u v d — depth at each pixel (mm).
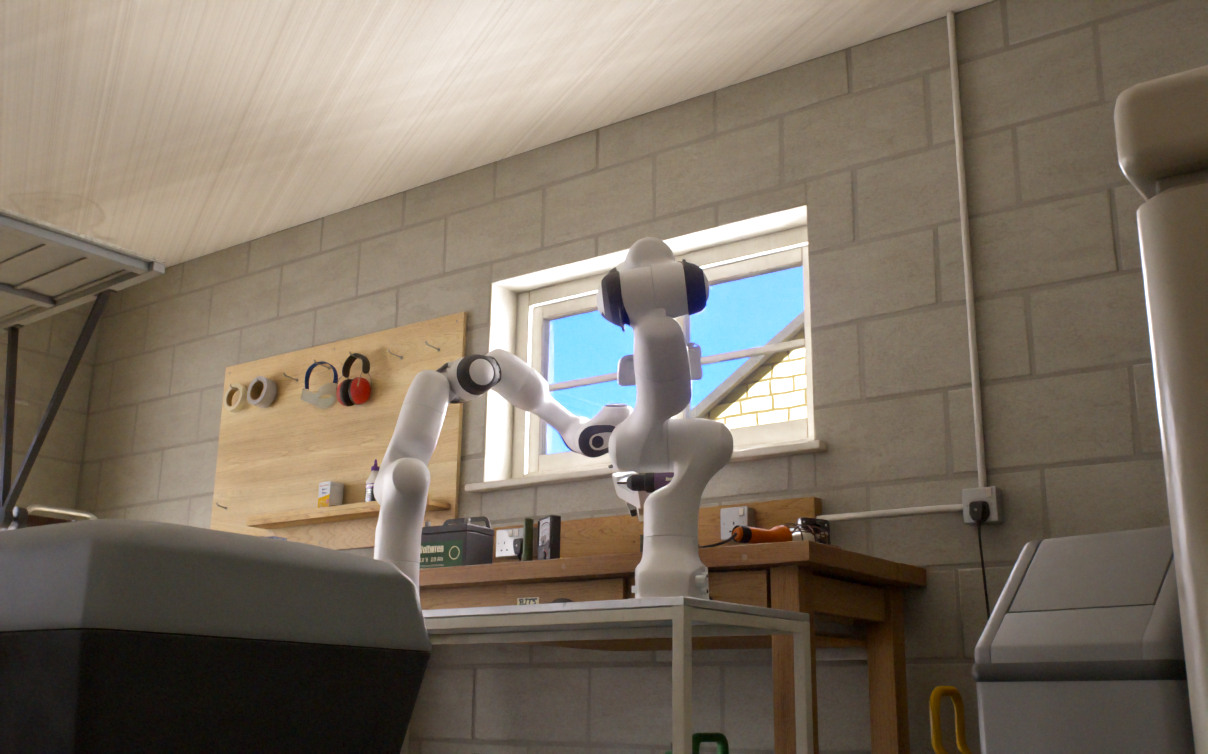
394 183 4630
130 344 5598
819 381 3450
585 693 3689
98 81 3911
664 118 4003
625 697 3601
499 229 4343
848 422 3369
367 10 3488
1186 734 1837
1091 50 3192
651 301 2463
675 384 2471
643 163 4014
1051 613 2066
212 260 5357
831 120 3619
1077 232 3106
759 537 2906
